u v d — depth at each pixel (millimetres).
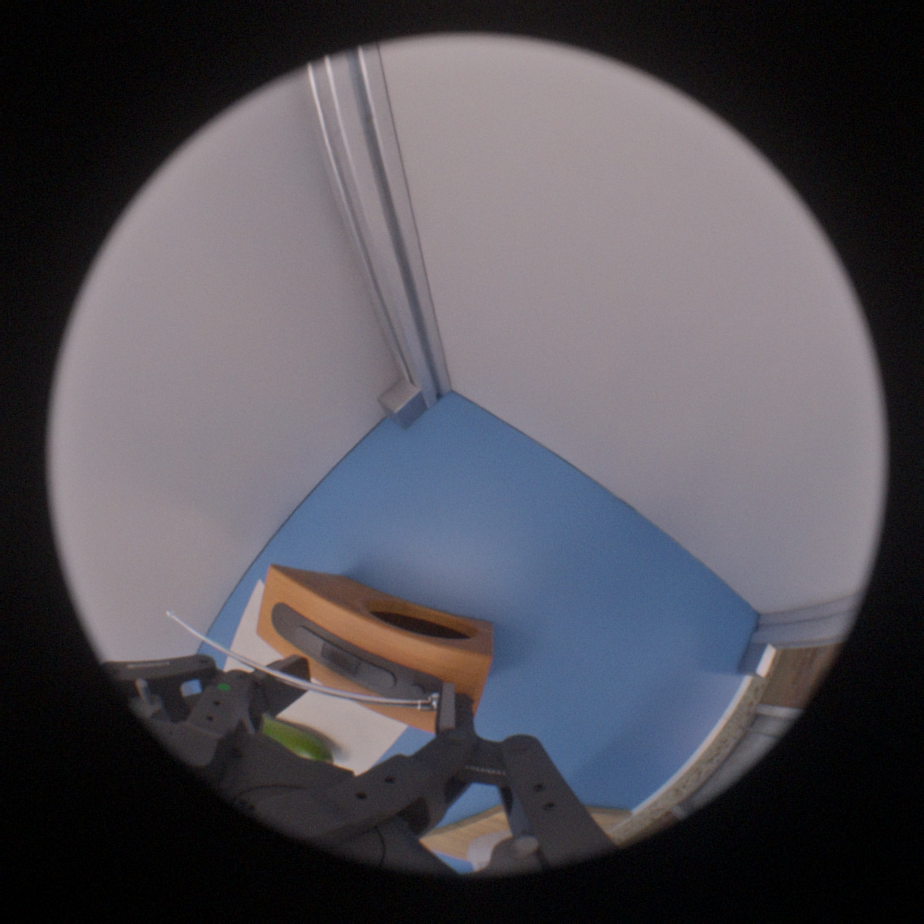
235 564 190
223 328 97
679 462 133
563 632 166
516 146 50
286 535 231
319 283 139
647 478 170
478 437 267
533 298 132
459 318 193
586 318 118
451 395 300
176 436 95
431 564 208
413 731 125
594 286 99
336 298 159
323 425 226
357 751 104
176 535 110
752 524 94
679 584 163
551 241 92
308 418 206
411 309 194
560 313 128
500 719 129
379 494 246
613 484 210
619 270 82
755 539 95
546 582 190
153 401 67
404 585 200
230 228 54
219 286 76
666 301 75
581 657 151
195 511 129
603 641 155
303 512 244
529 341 163
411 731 125
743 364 60
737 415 77
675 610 151
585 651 153
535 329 151
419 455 264
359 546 221
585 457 215
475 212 100
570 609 175
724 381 75
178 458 102
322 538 227
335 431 243
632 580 177
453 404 293
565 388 173
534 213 83
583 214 69
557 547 204
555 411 201
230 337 106
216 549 160
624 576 181
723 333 61
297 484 233
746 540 104
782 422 51
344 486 255
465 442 266
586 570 190
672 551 181
